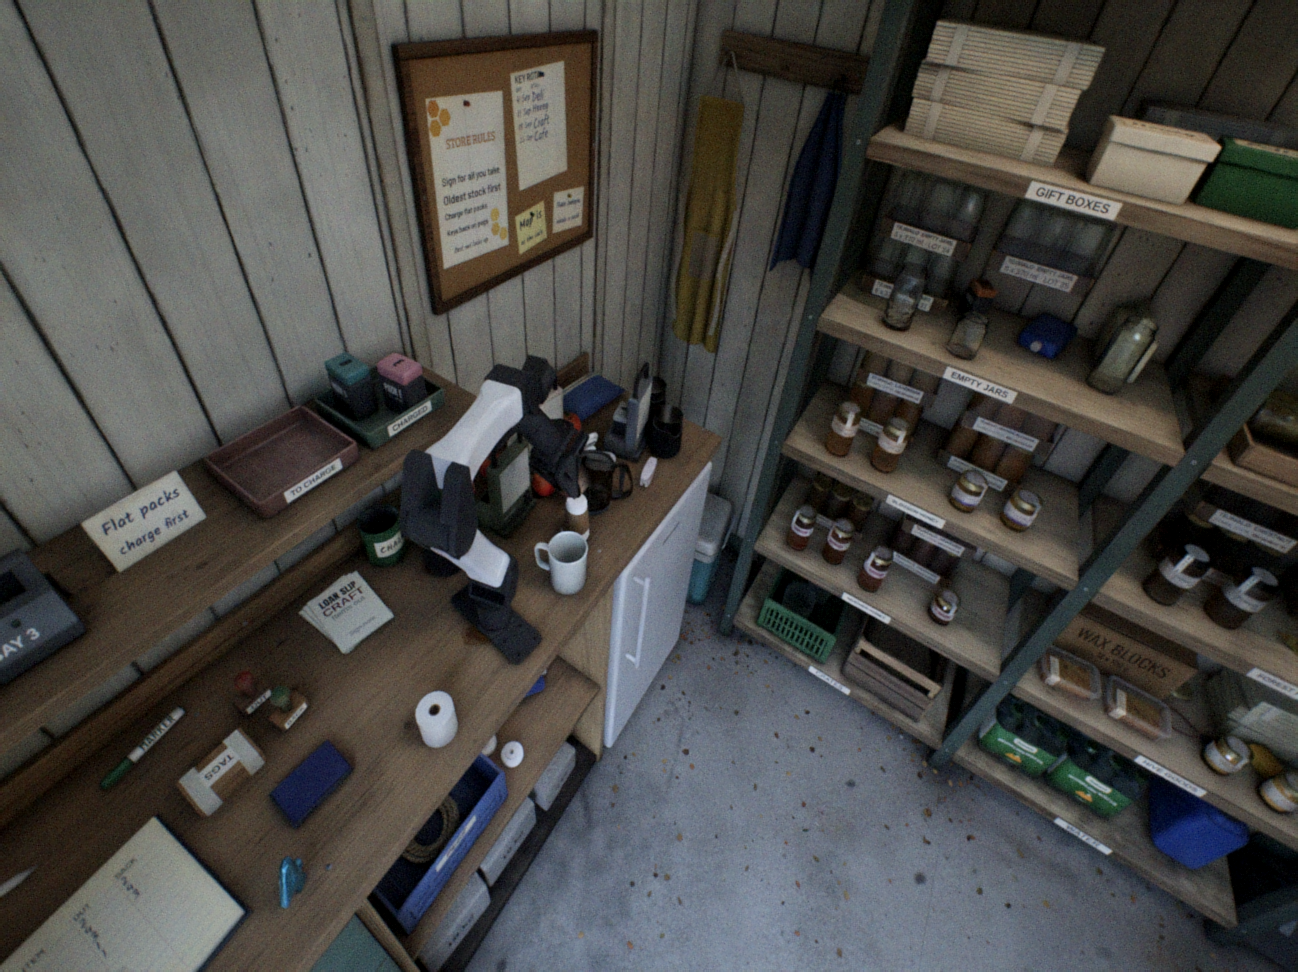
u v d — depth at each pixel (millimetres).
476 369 1331
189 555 732
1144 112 1110
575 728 1784
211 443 865
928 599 1753
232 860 789
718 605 2292
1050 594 1807
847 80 1442
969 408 1502
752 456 2210
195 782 826
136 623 658
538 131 1204
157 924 721
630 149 1544
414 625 1079
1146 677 1551
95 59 608
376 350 1067
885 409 1624
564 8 1158
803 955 1509
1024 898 1651
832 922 1567
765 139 1633
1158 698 1561
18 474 678
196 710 928
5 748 566
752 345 1977
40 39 569
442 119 993
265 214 814
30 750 798
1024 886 1674
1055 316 1449
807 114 1543
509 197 1203
